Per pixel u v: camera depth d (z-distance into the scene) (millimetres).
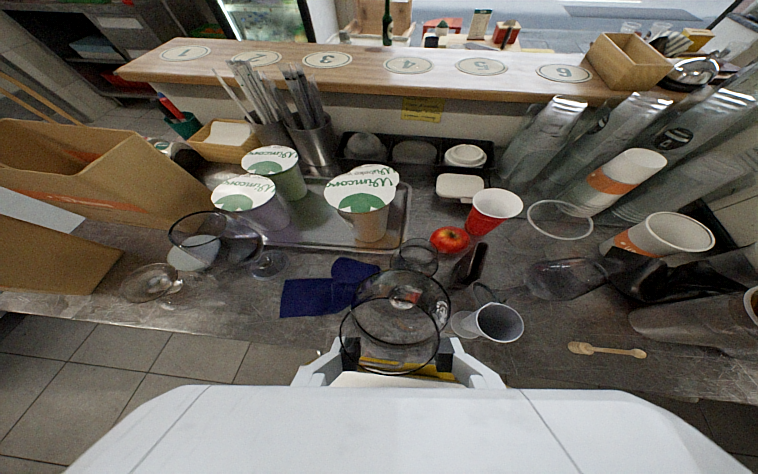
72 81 2030
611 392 95
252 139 556
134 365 1093
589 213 475
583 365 347
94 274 410
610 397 92
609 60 470
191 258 384
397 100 539
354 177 345
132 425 82
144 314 388
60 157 436
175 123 570
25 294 407
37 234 341
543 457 72
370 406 89
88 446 936
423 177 568
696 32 1350
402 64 522
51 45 1842
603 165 416
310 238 467
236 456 73
